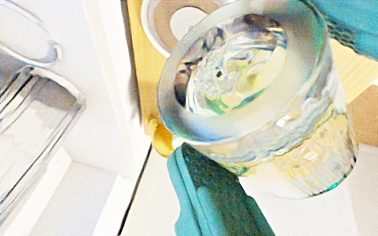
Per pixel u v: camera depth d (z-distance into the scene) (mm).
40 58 264
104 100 299
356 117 1751
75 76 274
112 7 309
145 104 484
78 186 501
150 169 727
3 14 227
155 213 663
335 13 62
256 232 82
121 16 341
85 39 224
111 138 385
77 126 379
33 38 241
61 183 502
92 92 292
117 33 340
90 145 429
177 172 89
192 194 80
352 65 307
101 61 245
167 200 682
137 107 528
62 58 254
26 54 264
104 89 280
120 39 355
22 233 435
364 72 312
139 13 319
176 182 88
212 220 72
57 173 482
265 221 85
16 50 263
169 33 332
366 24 56
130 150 439
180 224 80
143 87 441
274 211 687
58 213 473
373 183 1805
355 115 1738
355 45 58
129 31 381
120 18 339
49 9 208
